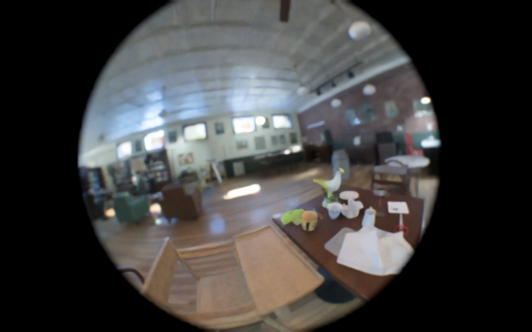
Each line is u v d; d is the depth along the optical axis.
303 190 2.826
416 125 1.546
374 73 2.363
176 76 2.202
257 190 3.528
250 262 0.350
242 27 1.353
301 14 1.061
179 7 0.567
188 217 2.177
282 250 0.392
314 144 6.600
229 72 2.747
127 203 1.509
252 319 0.184
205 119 5.800
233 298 0.291
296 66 2.786
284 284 0.233
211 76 2.722
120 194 1.508
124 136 4.050
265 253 0.391
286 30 1.496
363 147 3.268
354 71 2.767
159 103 3.051
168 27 0.837
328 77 3.408
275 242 0.449
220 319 0.114
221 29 1.298
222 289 0.339
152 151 4.629
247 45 1.862
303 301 0.449
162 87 2.350
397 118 2.158
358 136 3.582
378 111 2.786
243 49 1.959
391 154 2.358
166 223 1.867
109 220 1.444
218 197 3.373
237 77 3.082
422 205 0.229
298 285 0.218
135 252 0.837
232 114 6.215
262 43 1.856
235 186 4.392
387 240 0.216
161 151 4.827
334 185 0.620
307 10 0.949
